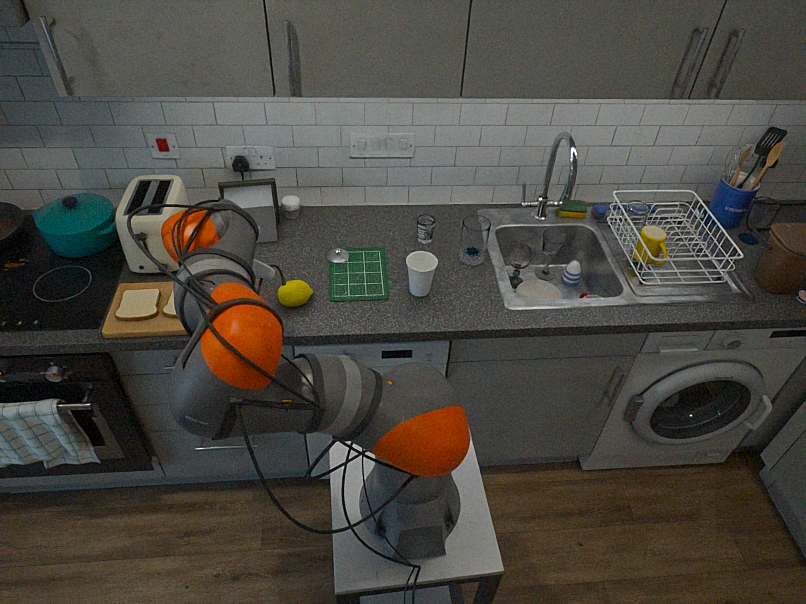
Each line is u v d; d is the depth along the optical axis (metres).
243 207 1.760
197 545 2.081
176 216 1.141
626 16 1.380
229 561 2.047
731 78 1.511
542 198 2.032
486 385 1.895
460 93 1.494
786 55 1.482
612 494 2.299
